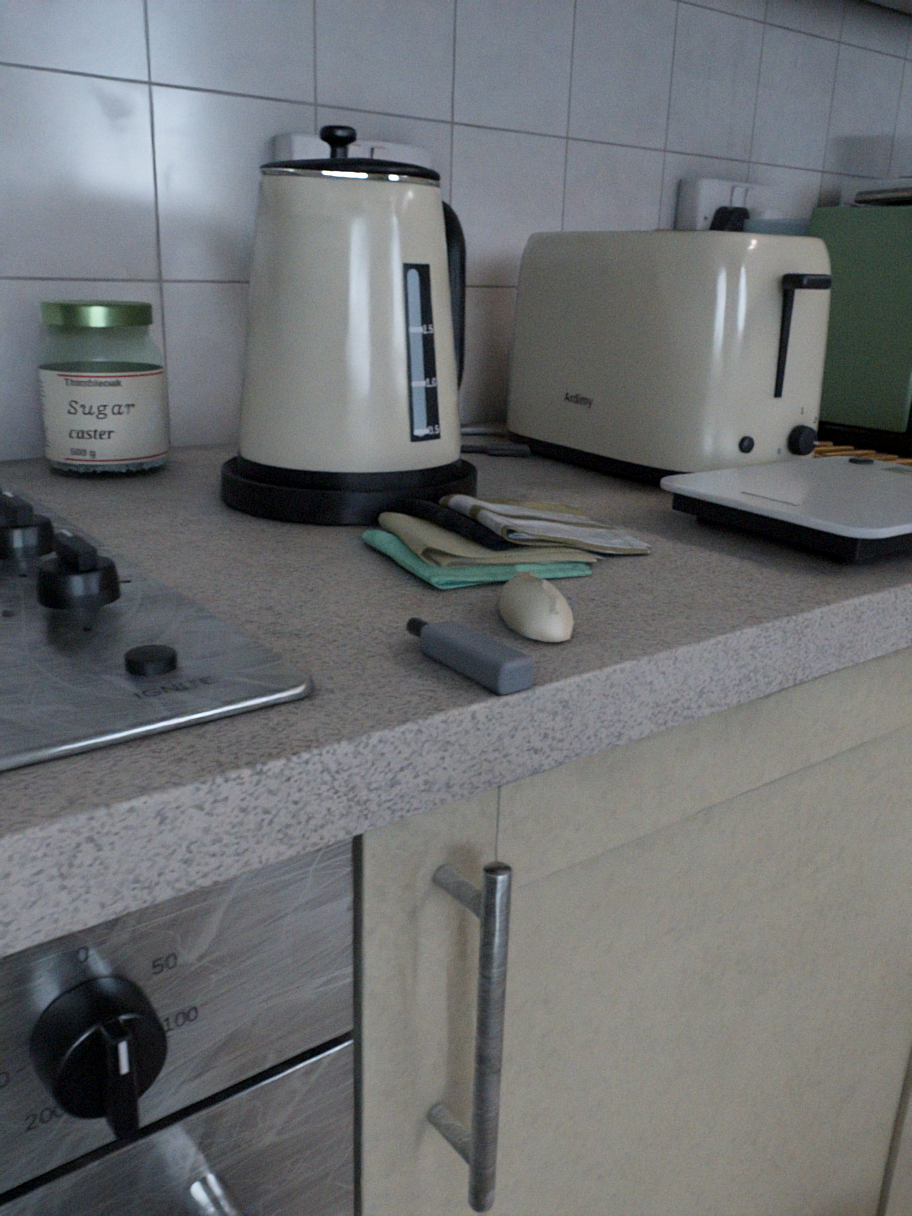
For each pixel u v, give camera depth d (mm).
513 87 1033
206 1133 407
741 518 662
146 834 330
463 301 803
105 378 754
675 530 685
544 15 1033
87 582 459
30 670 406
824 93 1313
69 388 754
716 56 1186
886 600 571
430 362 676
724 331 761
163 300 880
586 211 1132
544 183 1088
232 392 940
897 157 1439
